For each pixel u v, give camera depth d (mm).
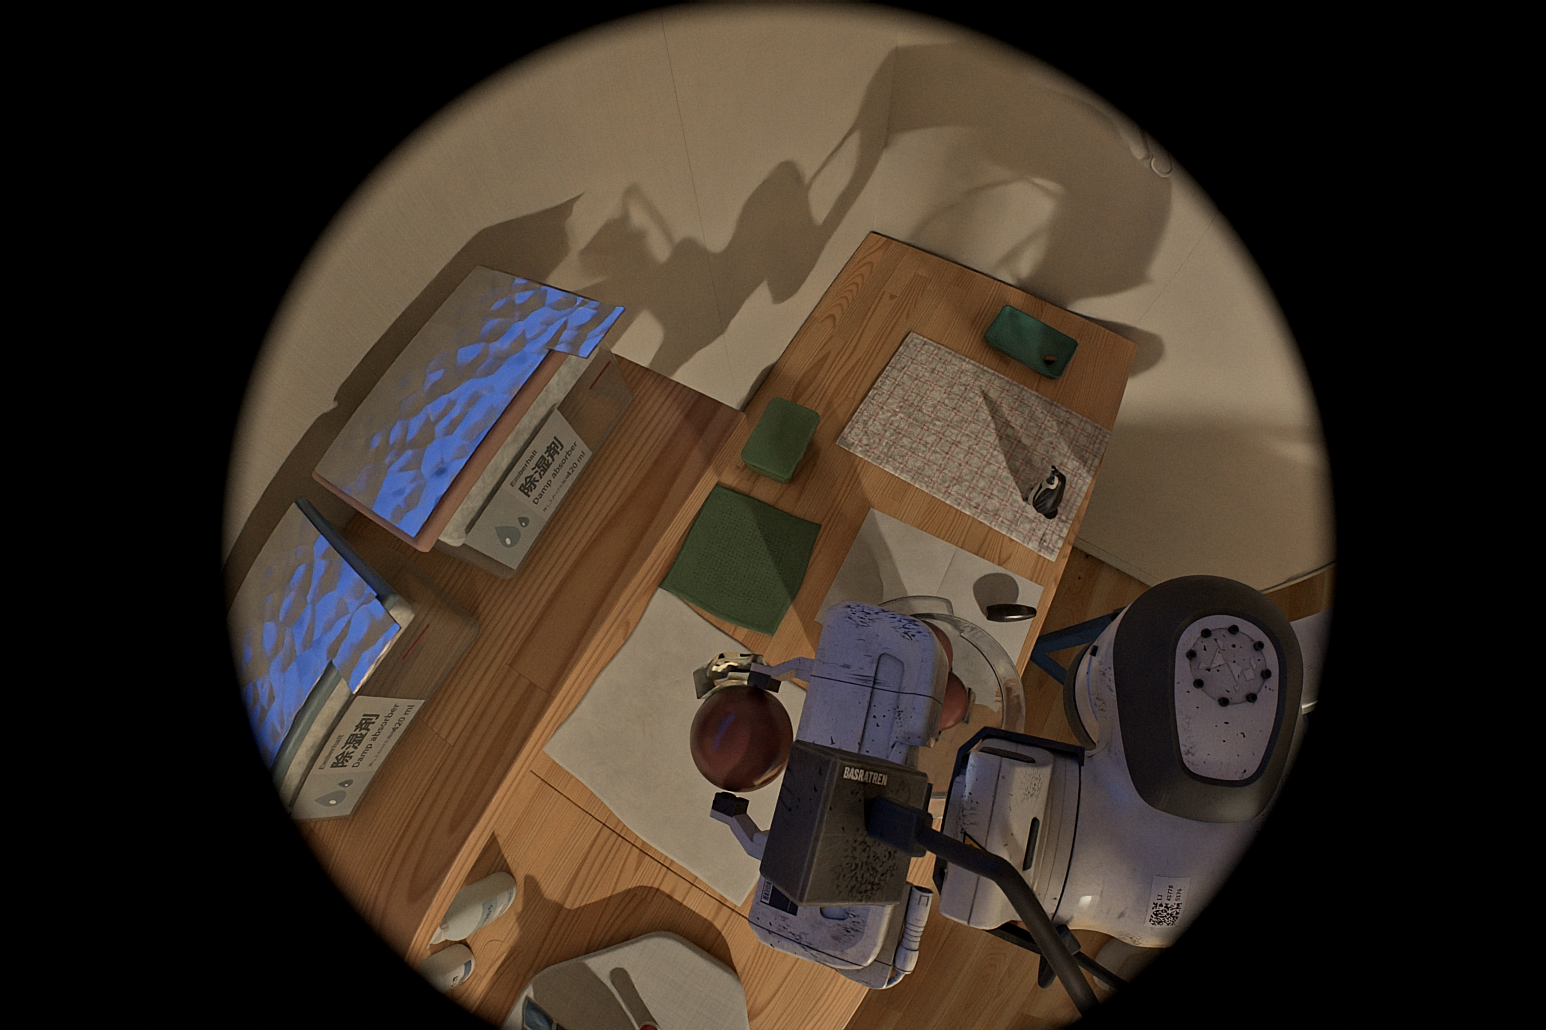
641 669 720
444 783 251
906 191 883
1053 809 196
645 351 528
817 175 664
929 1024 1195
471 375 229
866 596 741
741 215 555
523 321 238
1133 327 871
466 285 250
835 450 822
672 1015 544
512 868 636
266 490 241
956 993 1222
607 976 562
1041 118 640
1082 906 181
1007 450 806
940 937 1278
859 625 288
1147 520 1318
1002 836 164
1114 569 1596
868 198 885
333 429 268
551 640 275
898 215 939
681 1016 544
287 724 178
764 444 779
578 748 687
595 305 236
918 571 750
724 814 286
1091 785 200
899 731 254
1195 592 199
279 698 181
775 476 785
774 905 246
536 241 336
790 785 143
